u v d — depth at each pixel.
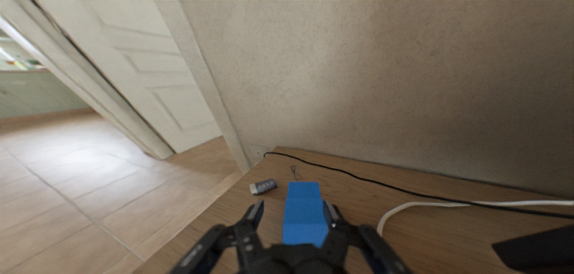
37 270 0.478
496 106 0.203
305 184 0.243
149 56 0.865
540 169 0.235
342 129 0.322
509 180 0.264
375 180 0.285
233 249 0.176
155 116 0.966
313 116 0.327
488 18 0.157
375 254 0.088
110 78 0.753
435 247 0.175
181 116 1.112
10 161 1.105
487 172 0.269
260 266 0.071
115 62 0.753
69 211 0.687
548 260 0.098
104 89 0.771
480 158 0.257
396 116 0.261
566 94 0.173
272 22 0.234
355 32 0.205
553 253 0.096
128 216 0.658
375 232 0.105
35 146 1.339
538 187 0.254
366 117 0.283
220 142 1.363
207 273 0.087
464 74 0.193
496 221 0.204
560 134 0.198
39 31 0.577
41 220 0.645
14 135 1.602
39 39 0.581
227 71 0.330
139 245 0.546
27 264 0.494
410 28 0.183
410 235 0.188
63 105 2.310
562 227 0.096
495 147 0.237
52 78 2.173
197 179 0.884
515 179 0.259
